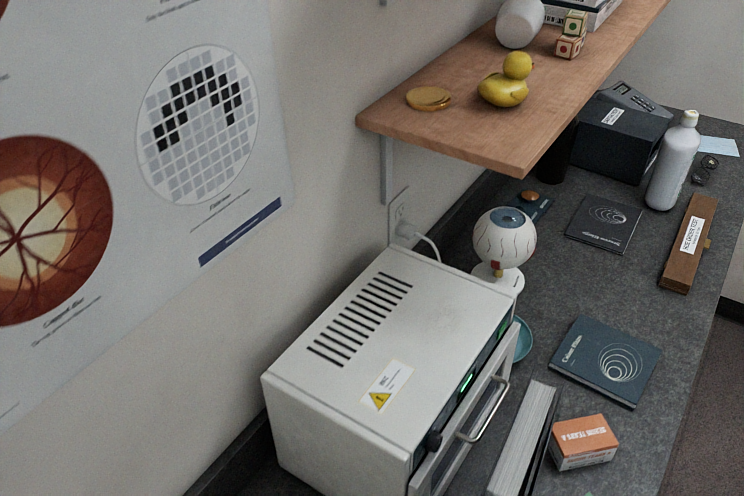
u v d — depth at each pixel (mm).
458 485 982
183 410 801
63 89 501
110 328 640
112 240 600
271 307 895
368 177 1008
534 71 1015
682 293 1307
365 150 967
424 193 1235
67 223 550
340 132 886
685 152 1407
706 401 2112
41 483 636
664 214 1528
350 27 815
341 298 961
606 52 1073
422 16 970
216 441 897
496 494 664
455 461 947
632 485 979
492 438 1047
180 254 690
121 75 542
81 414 649
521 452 705
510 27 1054
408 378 839
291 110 770
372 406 805
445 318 926
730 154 1737
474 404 900
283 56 721
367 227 1070
